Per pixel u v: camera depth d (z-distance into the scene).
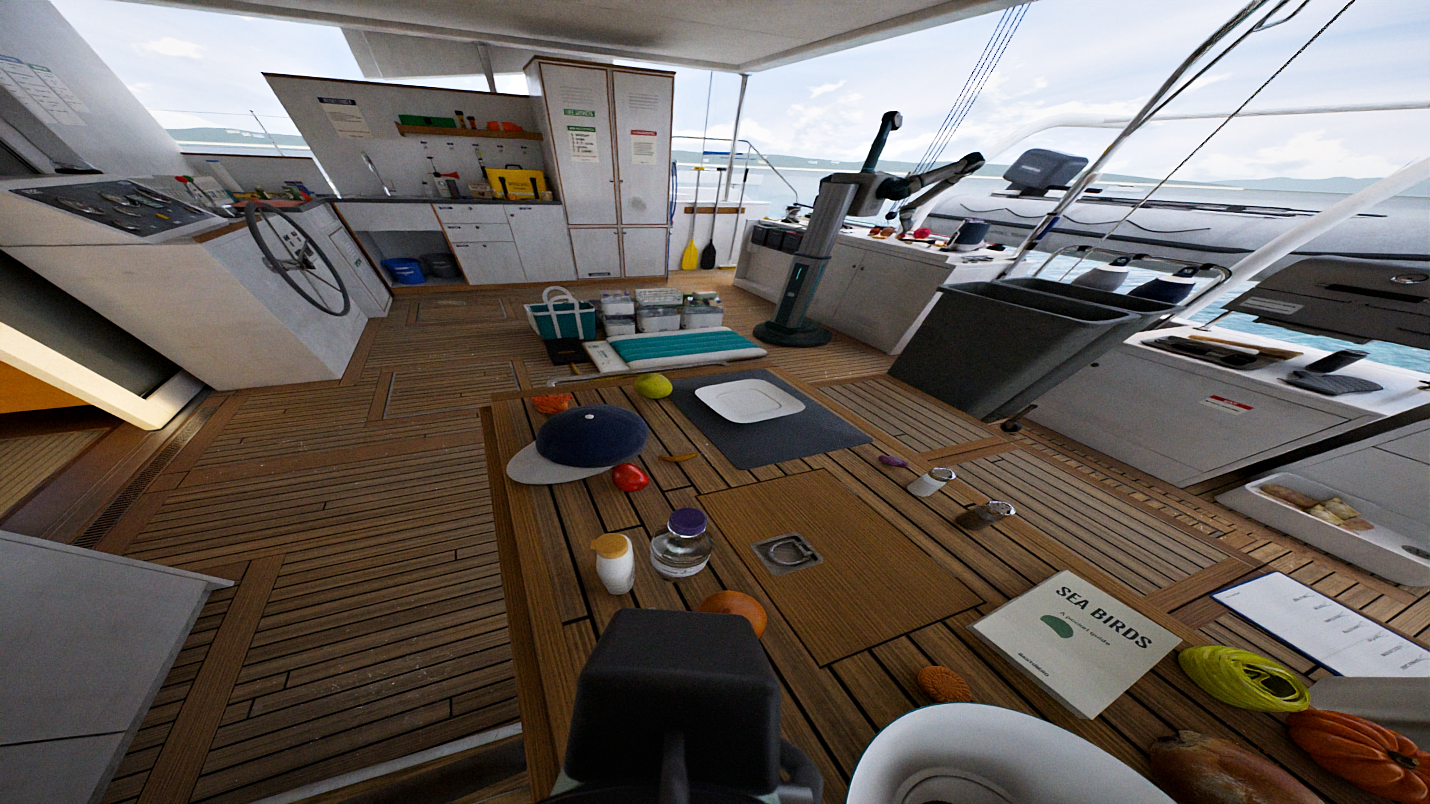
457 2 1.999
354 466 1.484
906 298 2.317
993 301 1.236
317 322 2.026
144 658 0.814
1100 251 1.905
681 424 0.772
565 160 2.816
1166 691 0.398
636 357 2.243
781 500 0.606
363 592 1.063
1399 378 1.335
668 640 0.075
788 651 0.417
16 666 0.645
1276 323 1.324
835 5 1.834
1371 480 1.365
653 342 2.427
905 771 0.322
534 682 0.404
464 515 1.303
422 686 0.882
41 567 0.718
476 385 2.038
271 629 0.973
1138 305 1.331
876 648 0.423
